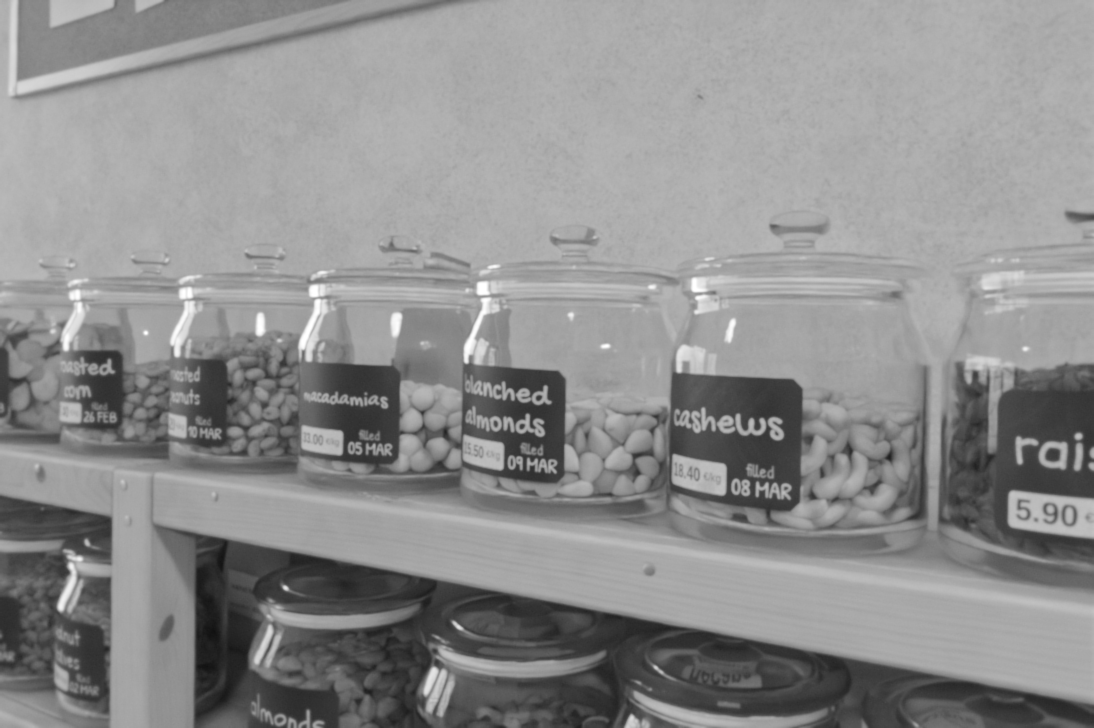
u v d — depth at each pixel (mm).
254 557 950
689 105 864
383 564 567
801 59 808
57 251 1407
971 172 737
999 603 388
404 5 1031
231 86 1199
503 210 974
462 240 1002
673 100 872
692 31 862
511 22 969
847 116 788
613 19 906
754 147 831
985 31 731
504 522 524
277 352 693
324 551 593
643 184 889
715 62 850
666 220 876
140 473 693
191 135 1241
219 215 1211
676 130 871
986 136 731
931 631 402
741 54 837
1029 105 715
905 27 763
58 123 1406
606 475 539
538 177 951
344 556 584
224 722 790
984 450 430
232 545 976
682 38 867
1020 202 718
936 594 401
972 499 440
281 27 1133
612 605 484
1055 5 705
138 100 1302
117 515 705
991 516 424
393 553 563
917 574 420
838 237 792
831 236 795
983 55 732
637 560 476
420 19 1033
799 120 809
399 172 1049
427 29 1028
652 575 472
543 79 948
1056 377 401
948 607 398
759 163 828
